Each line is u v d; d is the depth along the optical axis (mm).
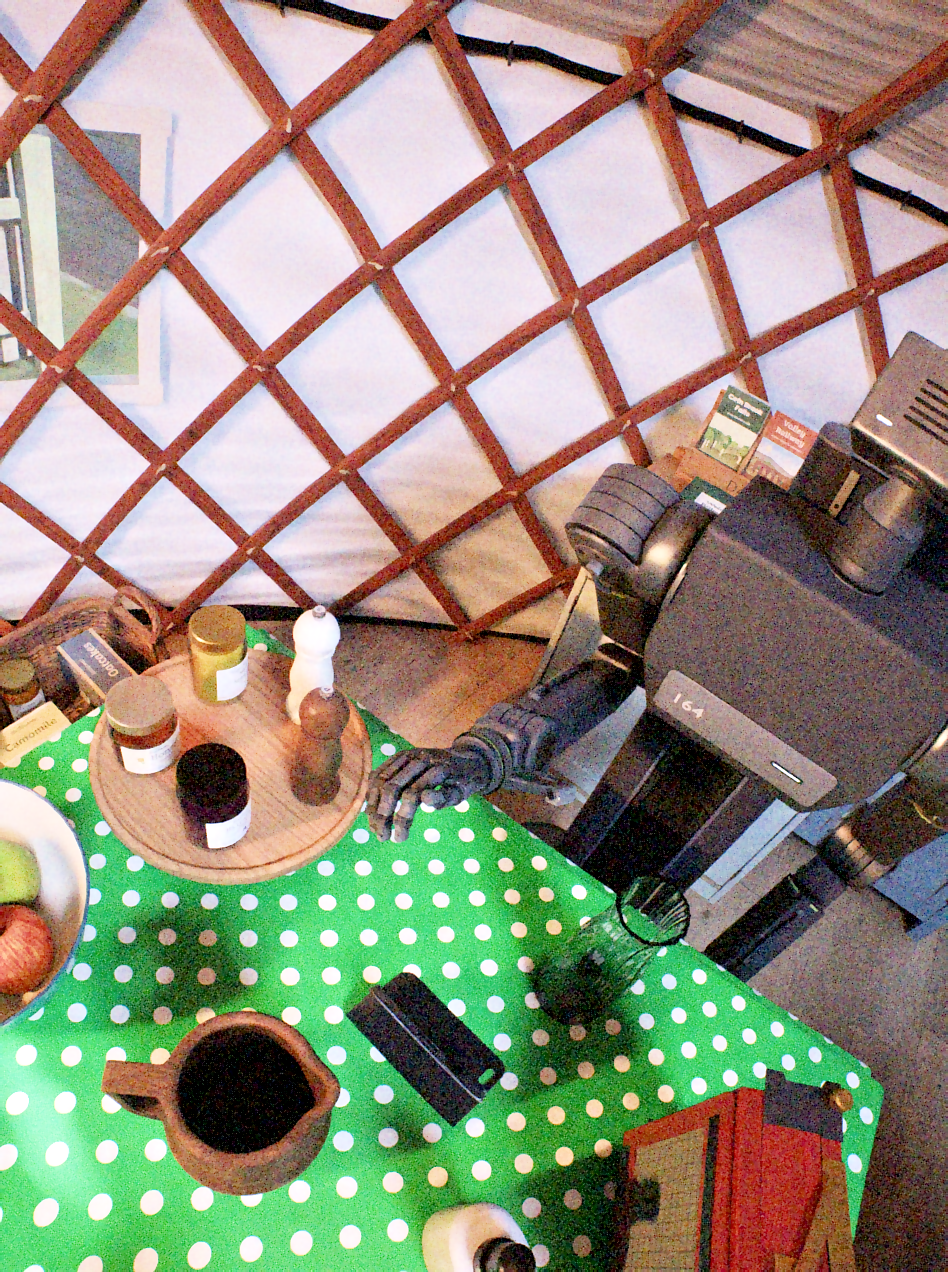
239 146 1091
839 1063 666
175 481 1532
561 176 1240
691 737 712
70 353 1217
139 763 674
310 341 1420
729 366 1487
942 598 605
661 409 1573
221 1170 384
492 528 1868
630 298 1437
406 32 974
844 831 800
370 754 785
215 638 721
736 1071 644
